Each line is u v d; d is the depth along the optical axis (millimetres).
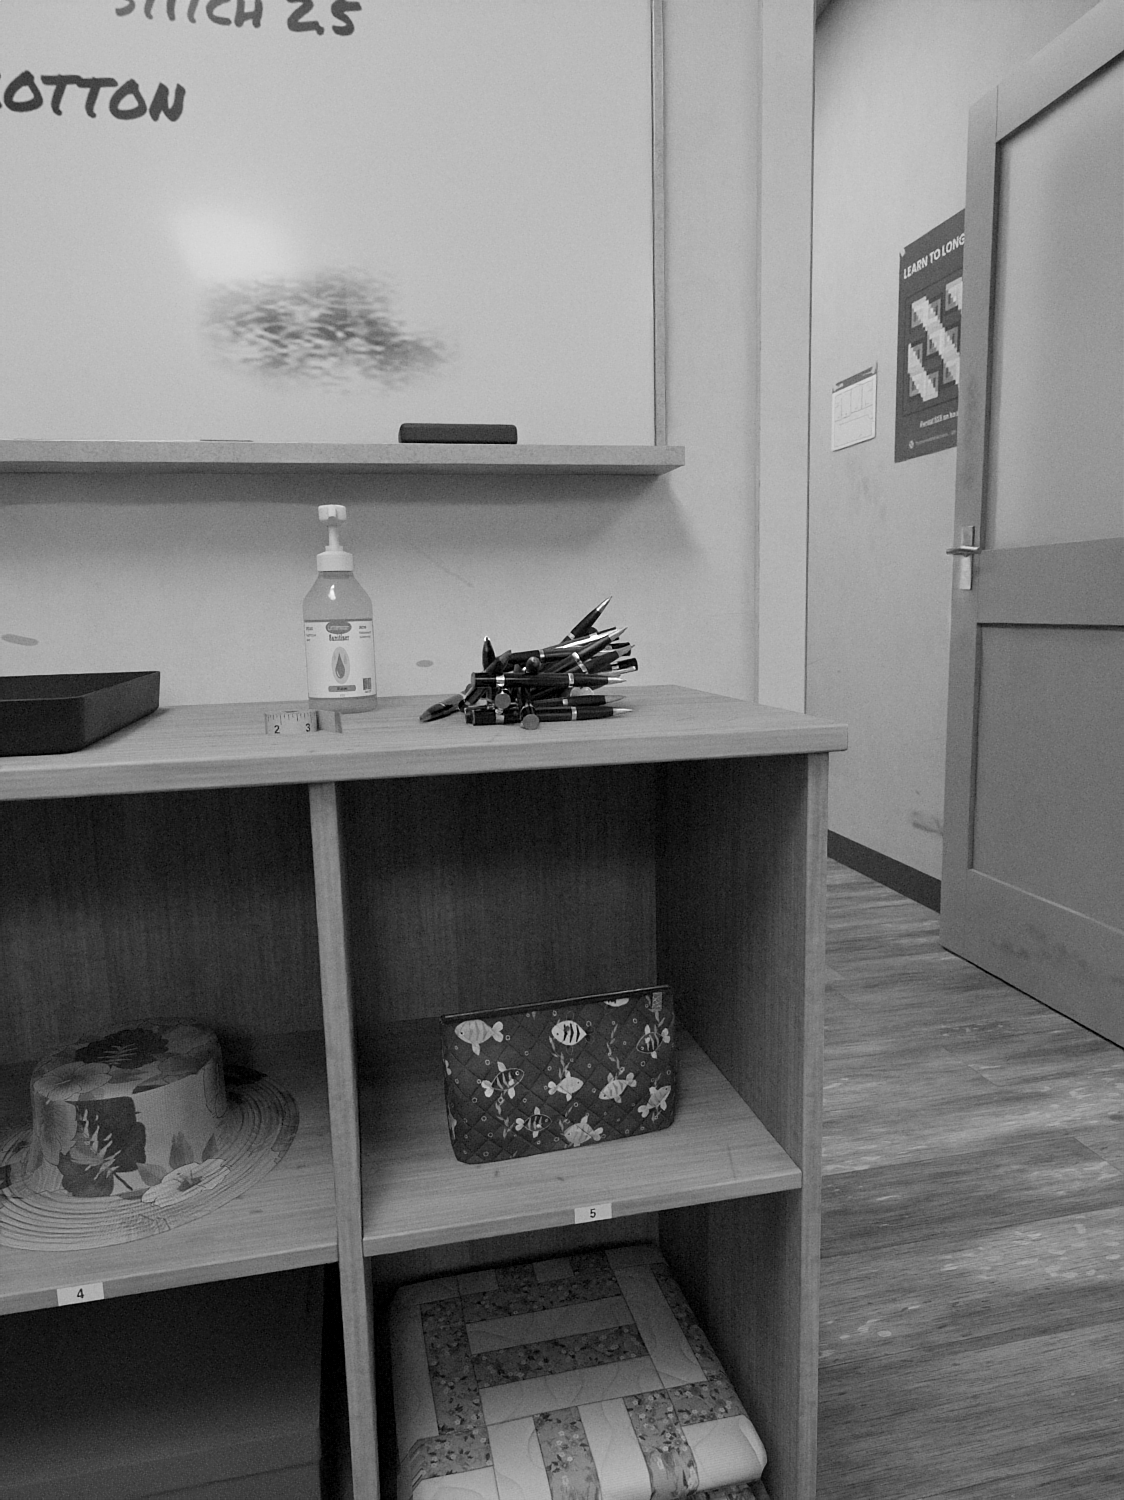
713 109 1054
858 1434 1067
